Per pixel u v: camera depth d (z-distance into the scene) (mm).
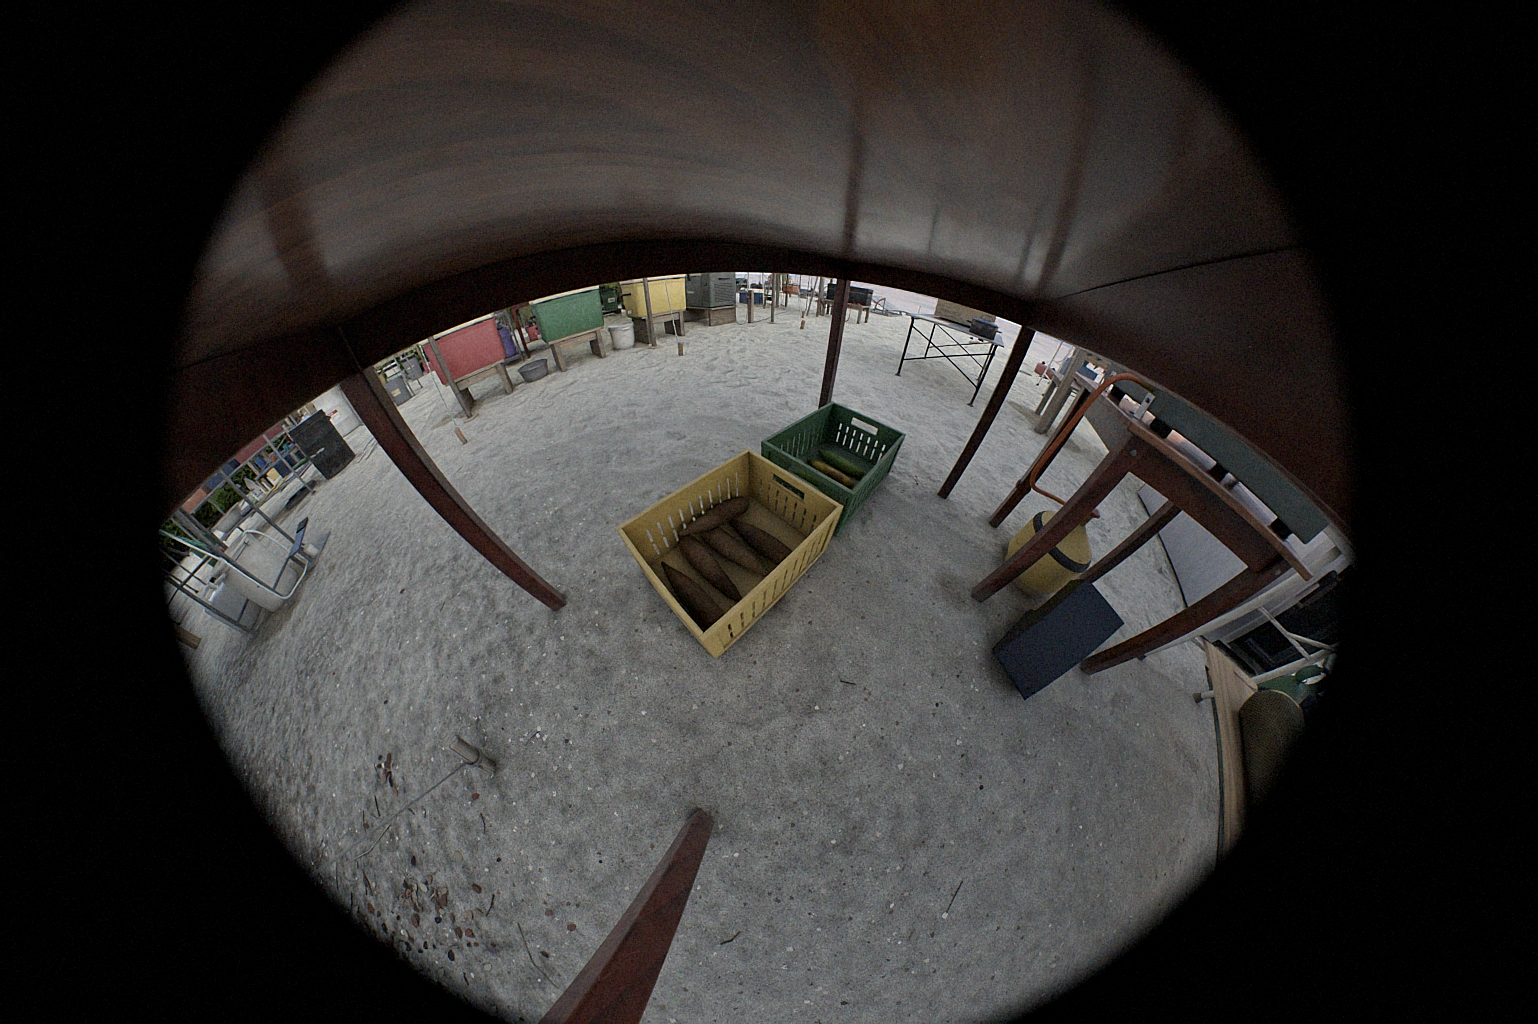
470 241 106
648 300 2011
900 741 367
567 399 1501
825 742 383
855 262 698
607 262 314
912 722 392
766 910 137
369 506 697
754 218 230
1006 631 509
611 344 2582
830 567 697
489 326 1306
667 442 1120
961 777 284
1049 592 508
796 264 587
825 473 923
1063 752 243
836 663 507
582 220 158
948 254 253
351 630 294
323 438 713
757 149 79
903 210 140
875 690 455
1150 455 196
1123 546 429
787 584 622
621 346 2324
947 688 434
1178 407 137
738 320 3403
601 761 324
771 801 299
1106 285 98
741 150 80
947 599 604
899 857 191
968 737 343
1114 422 277
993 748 310
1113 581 539
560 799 246
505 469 968
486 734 292
